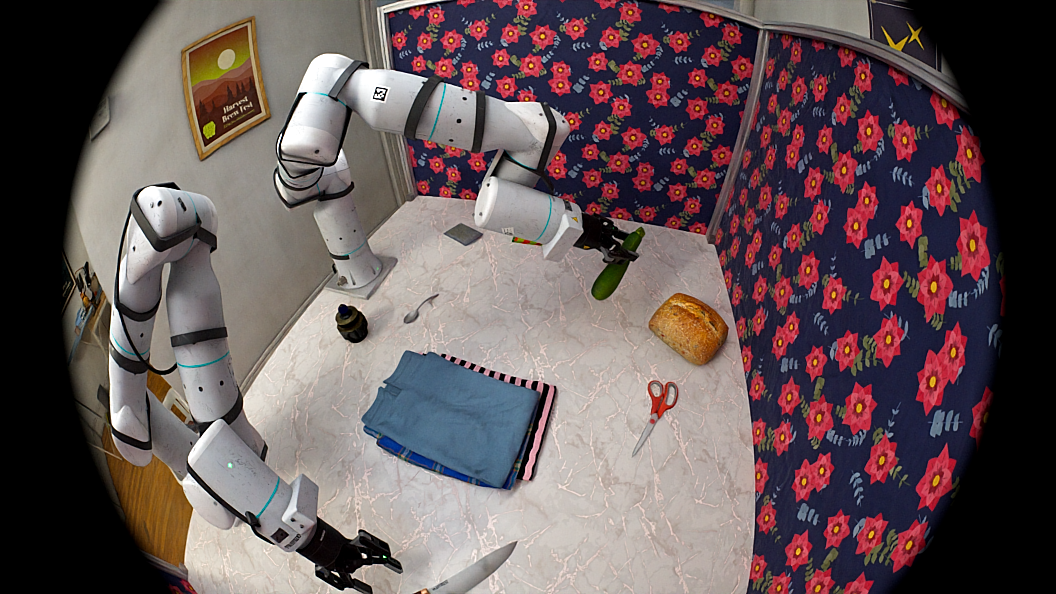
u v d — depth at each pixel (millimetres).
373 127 443
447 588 404
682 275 996
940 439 89
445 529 494
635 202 1160
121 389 150
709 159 963
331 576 313
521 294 936
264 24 794
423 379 707
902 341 229
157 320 701
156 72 310
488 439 597
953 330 116
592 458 601
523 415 619
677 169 1025
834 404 361
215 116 794
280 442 577
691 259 1056
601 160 1082
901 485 135
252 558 342
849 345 357
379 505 514
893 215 261
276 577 333
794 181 580
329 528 329
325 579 298
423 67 966
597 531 494
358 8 1312
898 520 100
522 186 576
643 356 779
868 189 322
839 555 182
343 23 1274
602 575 430
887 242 280
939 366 136
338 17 1215
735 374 726
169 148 605
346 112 420
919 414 155
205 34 483
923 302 191
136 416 179
